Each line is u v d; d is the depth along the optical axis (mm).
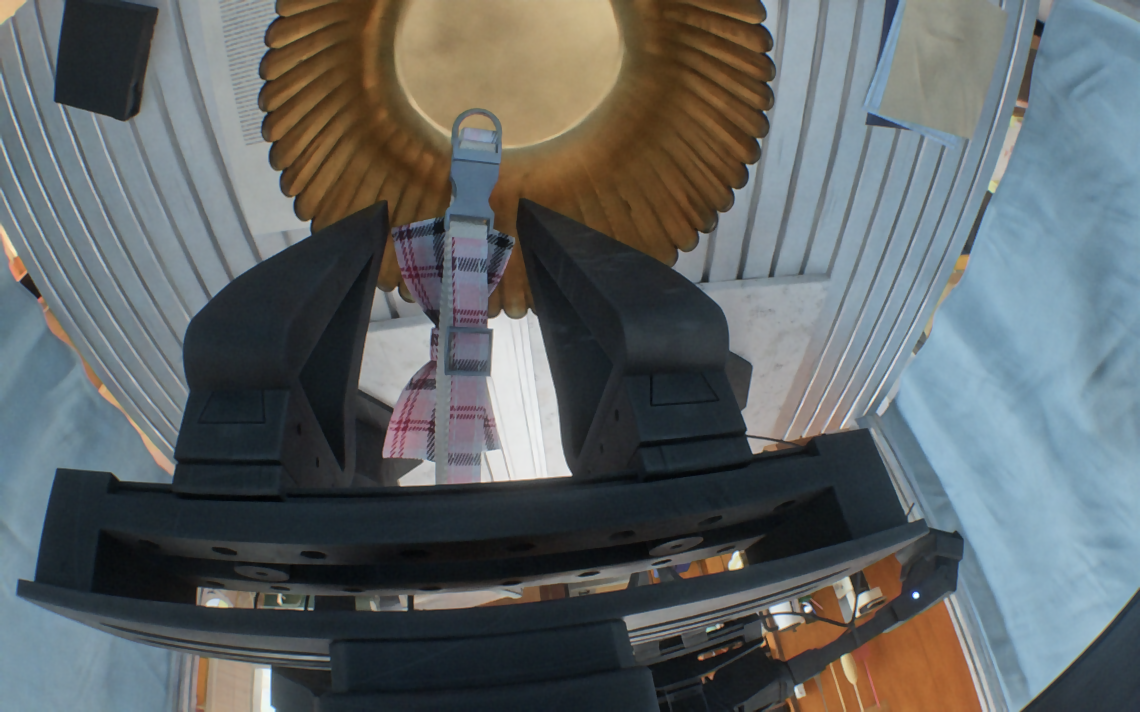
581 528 65
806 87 378
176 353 476
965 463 587
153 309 425
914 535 63
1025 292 457
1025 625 424
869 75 368
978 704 1538
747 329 572
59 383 392
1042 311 431
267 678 1451
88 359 445
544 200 371
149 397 520
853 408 784
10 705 163
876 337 653
